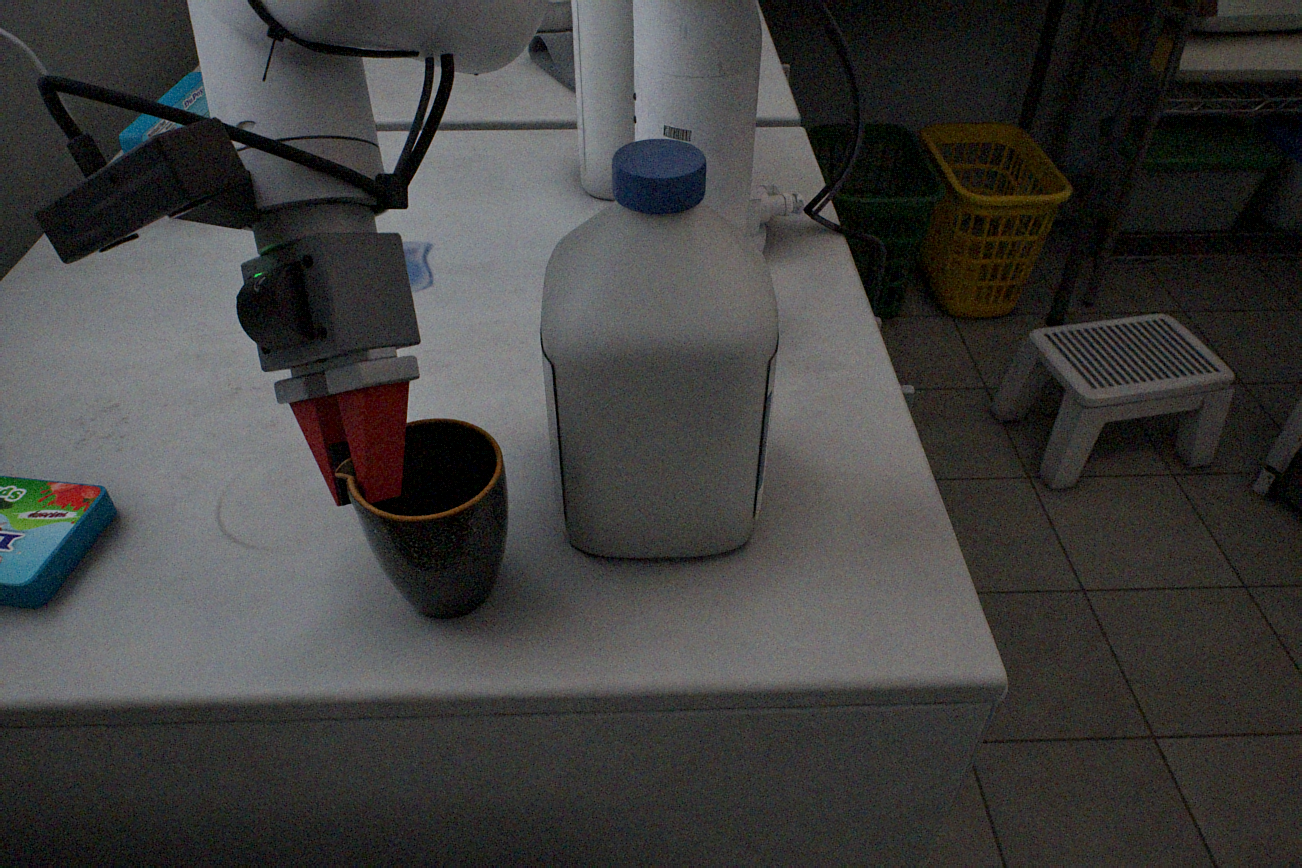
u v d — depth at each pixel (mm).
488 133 982
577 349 448
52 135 1044
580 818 556
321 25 403
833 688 480
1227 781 1484
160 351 692
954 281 2389
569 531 537
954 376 2270
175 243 810
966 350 2351
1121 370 1908
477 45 455
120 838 555
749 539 552
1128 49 2321
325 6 393
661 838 575
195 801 530
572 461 497
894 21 2483
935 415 2160
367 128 462
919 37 2512
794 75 2567
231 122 438
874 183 2768
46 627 504
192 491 582
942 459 2048
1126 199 2301
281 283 437
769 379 473
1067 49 2544
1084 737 1542
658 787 536
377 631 502
